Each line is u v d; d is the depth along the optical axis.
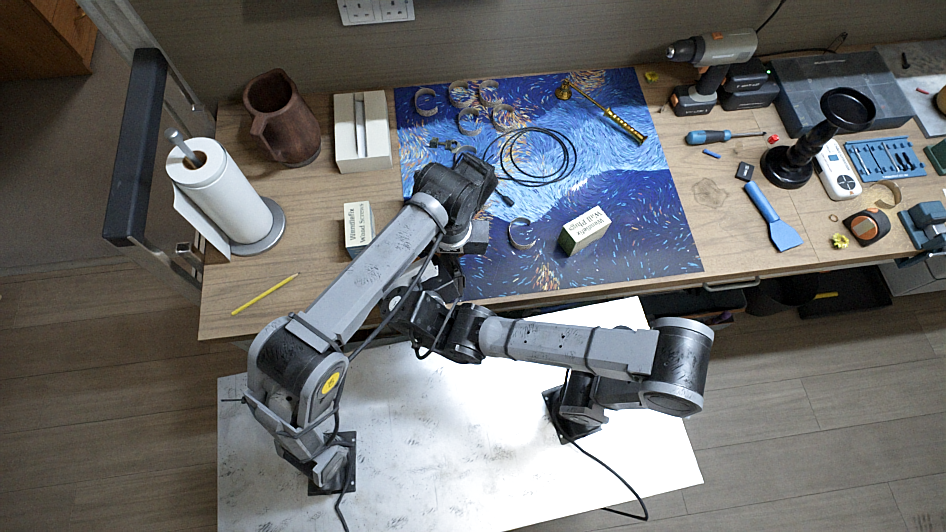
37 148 2.093
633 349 0.502
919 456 1.692
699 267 1.014
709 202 1.079
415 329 0.658
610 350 0.516
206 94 1.134
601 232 0.996
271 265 0.993
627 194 1.079
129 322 1.804
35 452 1.623
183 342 1.780
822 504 1.624
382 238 0.558
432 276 0.777
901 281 1.859
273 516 0.796
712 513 1.604
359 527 0.793
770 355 1.820
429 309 0.652
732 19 1.147
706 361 0.481
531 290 0.984
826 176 1.090
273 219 1.021
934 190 1.108
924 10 1.206
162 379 1.727
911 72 1.233
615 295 1.141
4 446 1.628
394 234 0.563
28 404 1.682
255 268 0.989
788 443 1.698
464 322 0.648
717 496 1.625
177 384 1.721
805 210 1.078
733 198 1.085
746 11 1.131
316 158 1.098
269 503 0.803
